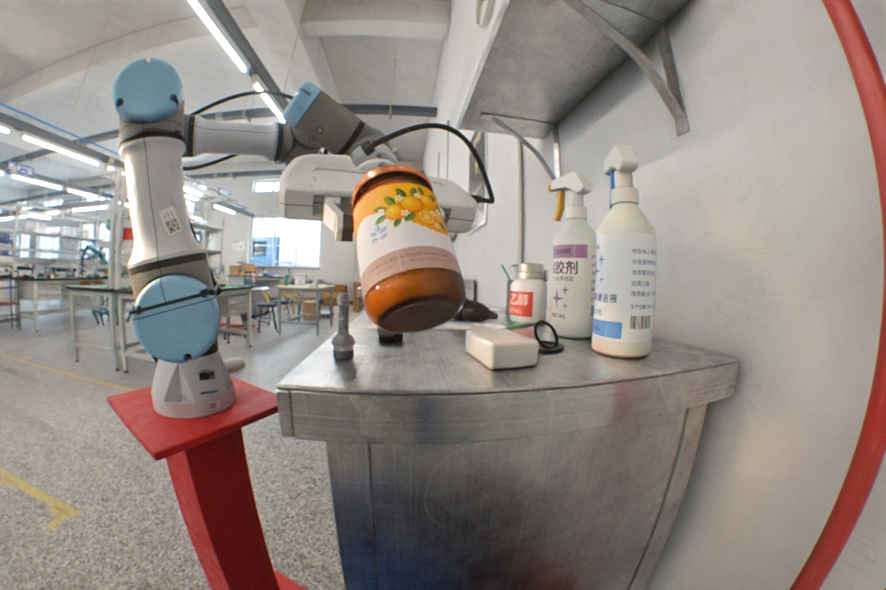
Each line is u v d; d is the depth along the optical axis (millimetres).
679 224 368
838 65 118
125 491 789
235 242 8491
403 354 310
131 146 213
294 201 255
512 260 1104
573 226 405
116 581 416
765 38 185
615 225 294
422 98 5465
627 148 299
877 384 91
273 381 2410
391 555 225
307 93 330
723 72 255
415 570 228
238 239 8505
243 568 346
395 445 224
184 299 243
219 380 368
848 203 140
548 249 812
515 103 653
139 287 228
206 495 323
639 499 252
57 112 3513
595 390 227
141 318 216
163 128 231
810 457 153
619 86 471
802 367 183
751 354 247
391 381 228
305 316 5808
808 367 177
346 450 218
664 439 253
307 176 269
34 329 2447
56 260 3066
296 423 203
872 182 115
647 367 251
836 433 134
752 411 233
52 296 2694
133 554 536
